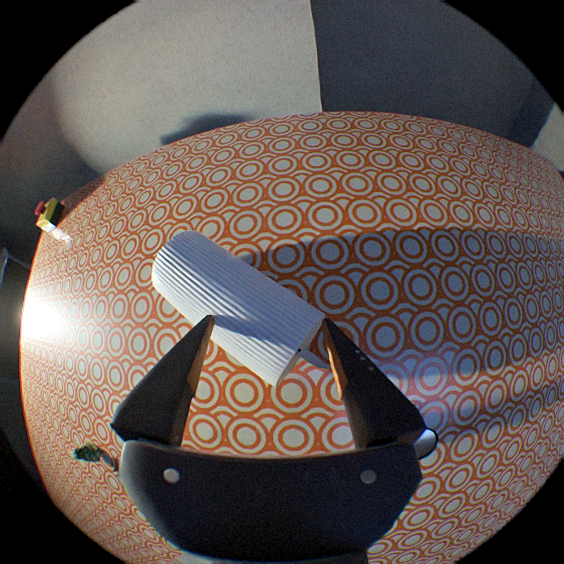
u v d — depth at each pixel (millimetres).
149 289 271
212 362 233
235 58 297
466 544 84
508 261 218
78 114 291
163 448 64
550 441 111
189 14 165
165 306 260
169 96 357
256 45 271
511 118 723
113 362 246
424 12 326
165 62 266
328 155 301
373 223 258
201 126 465
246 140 335
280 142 322
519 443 137
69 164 436
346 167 290
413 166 280
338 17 500
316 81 363
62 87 180
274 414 209
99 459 187
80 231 346
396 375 205
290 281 249
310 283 246
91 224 343
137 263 288
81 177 512
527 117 582
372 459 67
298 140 319
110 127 383
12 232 613
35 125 220
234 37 245
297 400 211
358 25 530
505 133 872
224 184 307
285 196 285
